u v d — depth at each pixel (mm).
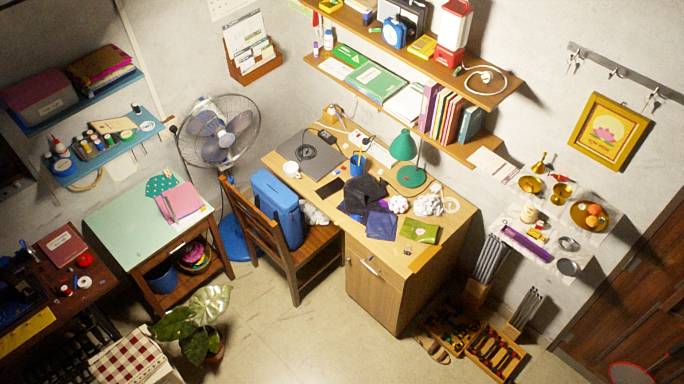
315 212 2754
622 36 1516
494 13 1798
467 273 2940
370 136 2789
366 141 2680
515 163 2150
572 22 1606
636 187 1783
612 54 1571
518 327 2759
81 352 2800
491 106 1782
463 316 2919
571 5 1576
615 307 2209
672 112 1537
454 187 2558
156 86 2387
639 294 2062
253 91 2894
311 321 2910
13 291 2190
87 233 2588
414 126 2173
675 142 1585
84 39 2006
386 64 2392
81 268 2270
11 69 1867
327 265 2953
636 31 1478
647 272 1967
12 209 2197
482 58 1952
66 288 2147
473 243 2720
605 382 2574
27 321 2111
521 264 2520
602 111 1698
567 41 1656
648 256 1919
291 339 2844
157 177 2651
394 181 2589
